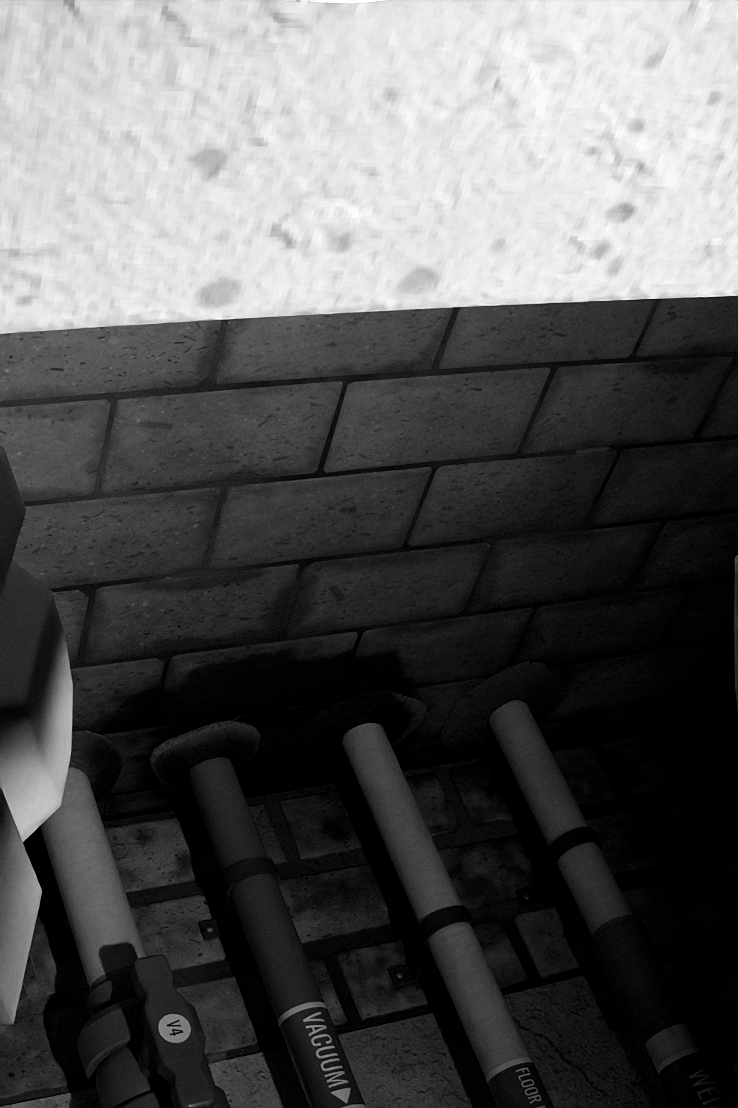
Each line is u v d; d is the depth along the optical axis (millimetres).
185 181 222
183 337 1372
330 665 1803
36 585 72
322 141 225
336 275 245
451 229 246
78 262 226
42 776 71
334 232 239
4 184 212
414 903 1780
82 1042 1567
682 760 2141
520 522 1733
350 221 238
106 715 1728
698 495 1814
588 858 1849
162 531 1544
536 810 1904
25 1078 1640
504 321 1496
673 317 1575
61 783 73
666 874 2018
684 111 245
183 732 1800
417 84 224
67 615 1585
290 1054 1631
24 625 70
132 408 1412
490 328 1497
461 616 1827
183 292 237
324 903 1870
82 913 1653
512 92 231
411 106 226
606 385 1615
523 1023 1824
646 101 240
